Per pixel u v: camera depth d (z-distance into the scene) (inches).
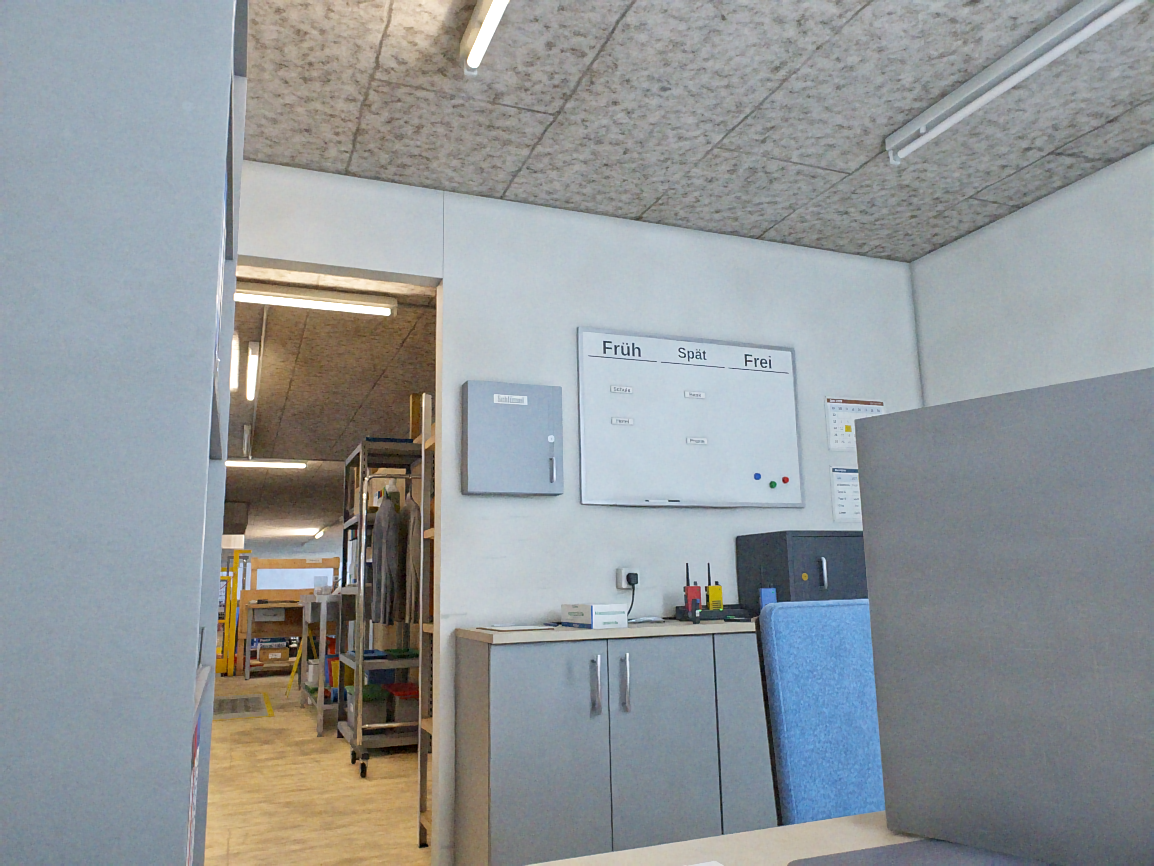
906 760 25.06
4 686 23.65
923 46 89.51
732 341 133.58
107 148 27.12
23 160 26.14
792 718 49.16
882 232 137.46
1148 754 20.63
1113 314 114.84
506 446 113.00
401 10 82.10
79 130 26.89
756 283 137.33
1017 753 22.83
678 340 129.17
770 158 112.53
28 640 24.05
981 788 23.42
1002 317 131.74
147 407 26.25
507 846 91.48
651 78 94.09
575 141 107.09
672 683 102.08
